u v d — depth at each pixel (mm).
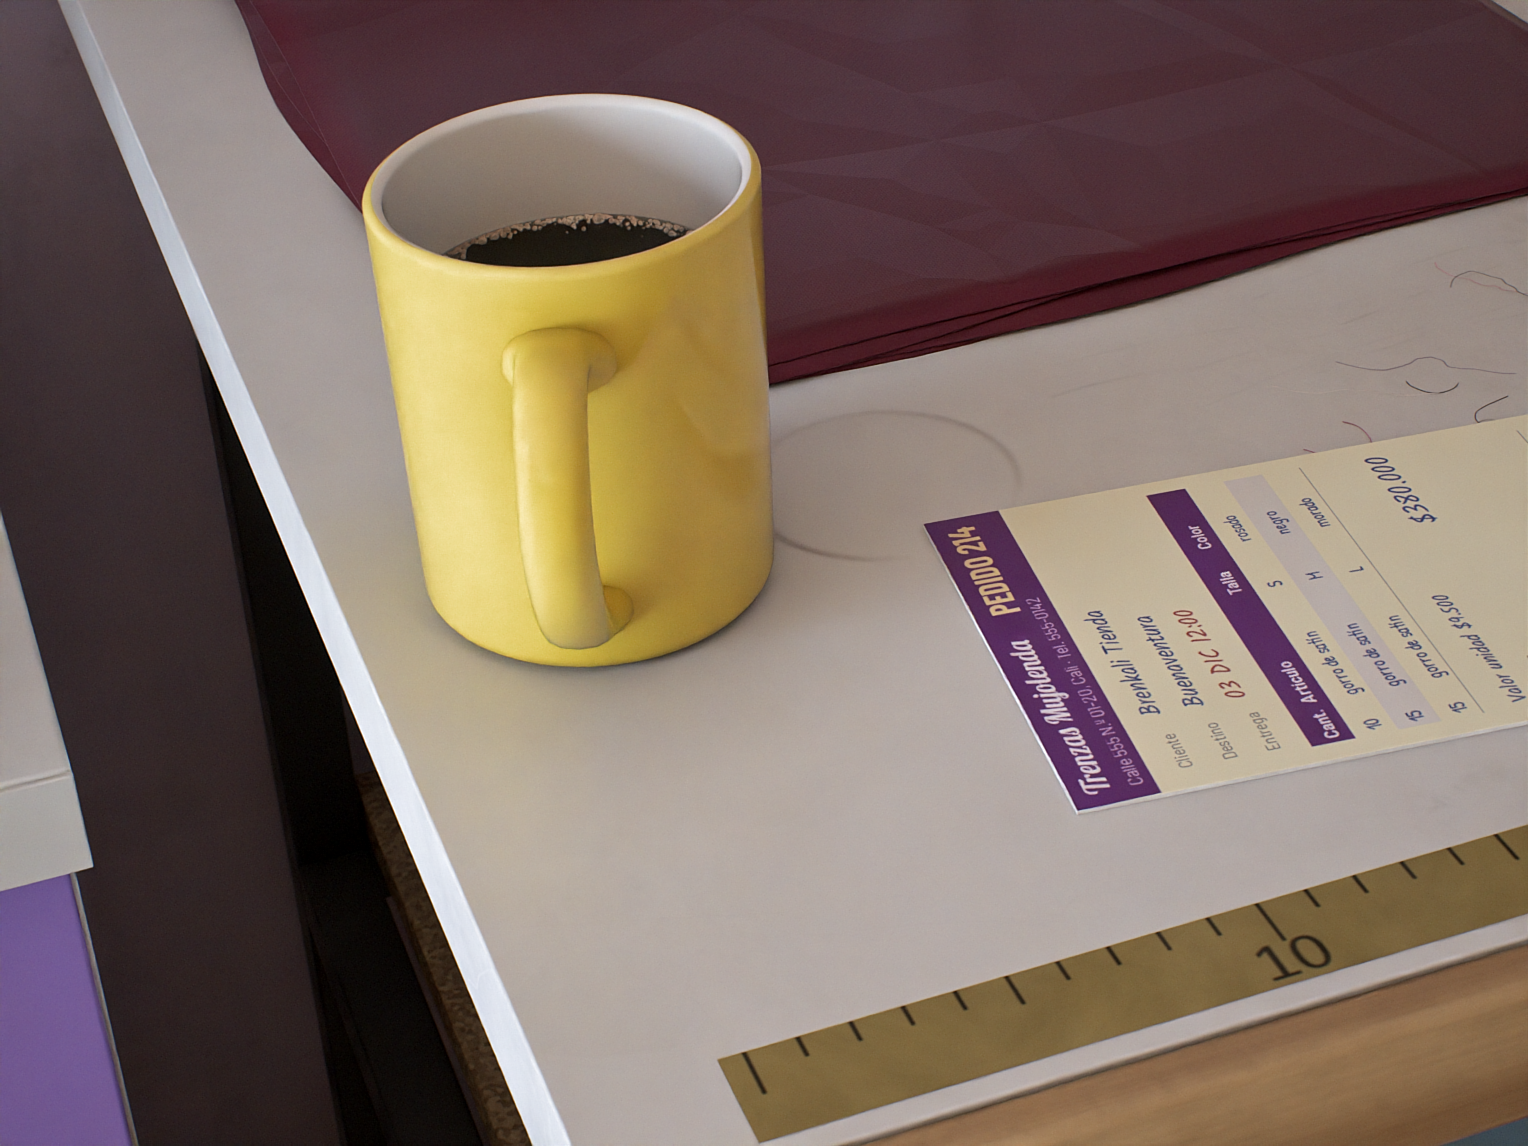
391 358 606
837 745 599
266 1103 1422
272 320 757
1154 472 677
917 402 707
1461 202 772
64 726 1277
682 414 594
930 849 571
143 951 1352
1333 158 791
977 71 849
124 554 1244
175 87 876
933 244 763
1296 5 874
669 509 604
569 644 590
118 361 1198
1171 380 710
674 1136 511
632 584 610
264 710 1233
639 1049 530
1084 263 750
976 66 851
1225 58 847
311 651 1204
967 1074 520
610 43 876
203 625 1275
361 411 717
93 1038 809
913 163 802
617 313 575
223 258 786
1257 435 687
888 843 573
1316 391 702
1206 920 550
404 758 603
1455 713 596
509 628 620
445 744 606
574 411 556
